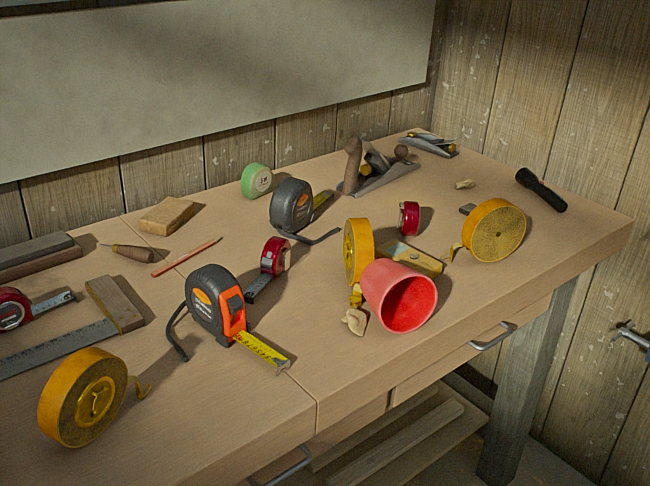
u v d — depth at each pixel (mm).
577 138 1542
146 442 812
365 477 1519
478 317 1097
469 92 1750
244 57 1355
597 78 1457
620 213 1405
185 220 1291
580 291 1670
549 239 1295
